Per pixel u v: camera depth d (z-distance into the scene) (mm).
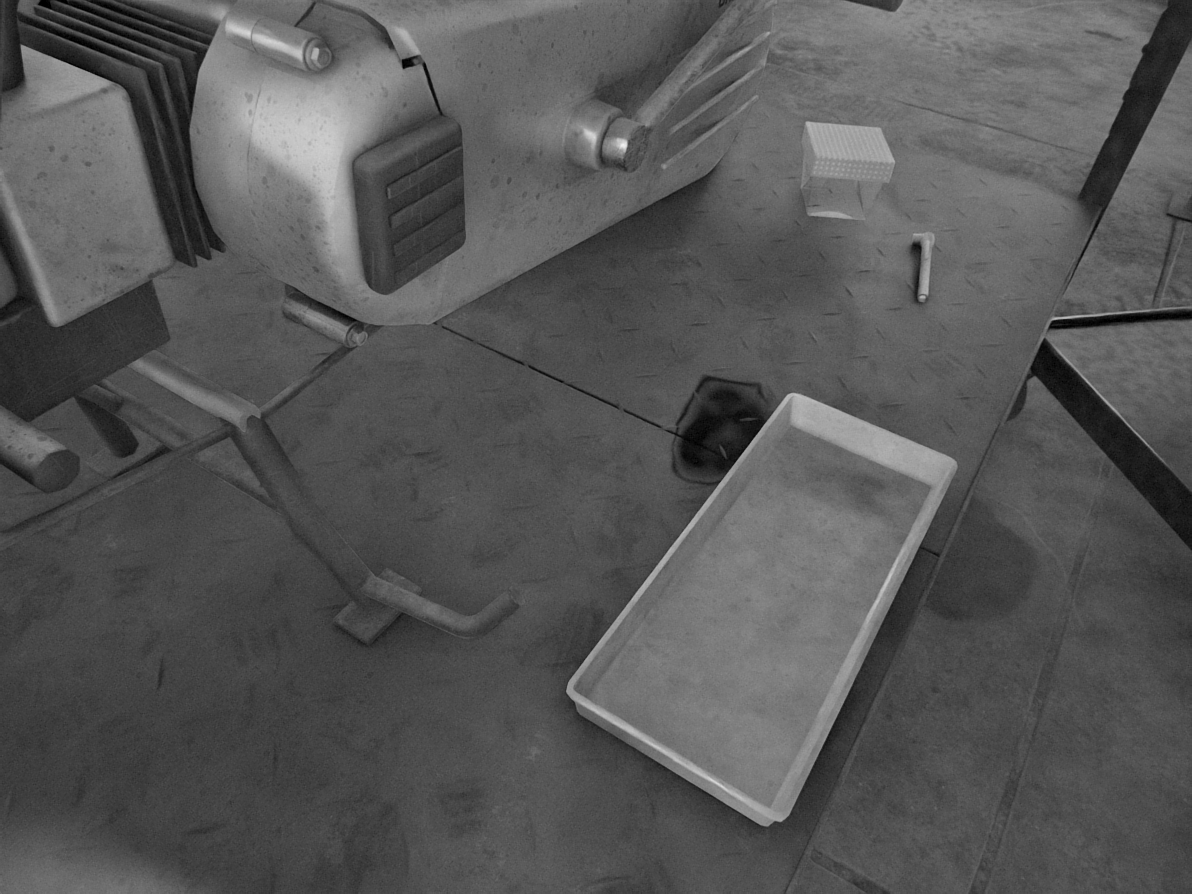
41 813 518
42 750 545
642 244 1012
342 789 539
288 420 767
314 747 557
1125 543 1304
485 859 515
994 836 980
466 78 439
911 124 2331
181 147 444
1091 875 953
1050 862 960
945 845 966
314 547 566
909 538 711
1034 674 1131
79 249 421
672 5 541
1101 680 1131
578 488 732
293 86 403
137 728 559
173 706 571
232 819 522
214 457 575
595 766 560
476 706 584
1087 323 1358
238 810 526
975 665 1135
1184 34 1024
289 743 558
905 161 1209
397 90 407
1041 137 2325
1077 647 1165
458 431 771
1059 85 2598
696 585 665
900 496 746
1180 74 2729
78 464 364
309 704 578
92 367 459
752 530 708
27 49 430
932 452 746
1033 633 1177
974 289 988
